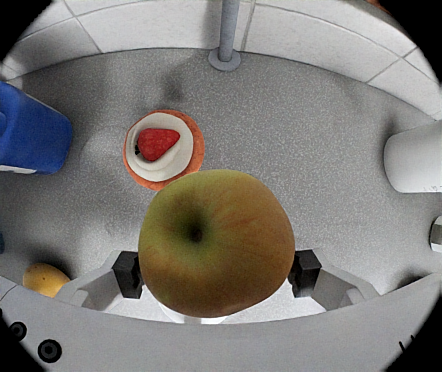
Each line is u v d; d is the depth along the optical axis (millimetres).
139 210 238
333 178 243
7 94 117
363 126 246
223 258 71
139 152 174
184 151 176
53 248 233
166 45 248
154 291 77
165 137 168
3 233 231
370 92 248
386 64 194
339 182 243
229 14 151
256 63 244
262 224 72
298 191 242
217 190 80
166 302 75
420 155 169
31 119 149
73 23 167
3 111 117
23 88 236
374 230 244
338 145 244
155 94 240
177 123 174
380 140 246
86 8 148
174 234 84
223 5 142
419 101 238
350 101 246
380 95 248
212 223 78
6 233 231
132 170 187
